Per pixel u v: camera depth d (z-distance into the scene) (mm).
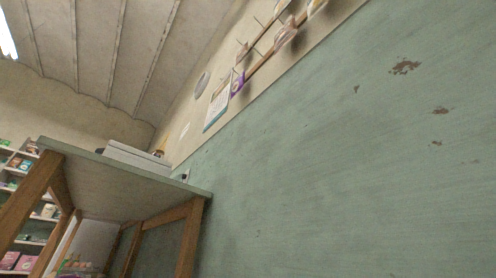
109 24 2768
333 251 348
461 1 330
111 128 4152
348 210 354
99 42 3043
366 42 463
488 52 277
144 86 3623
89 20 2749
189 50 3004
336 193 384
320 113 499
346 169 386
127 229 2499
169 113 3630
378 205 318
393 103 359
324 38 603
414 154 304
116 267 2117
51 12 2718
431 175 278
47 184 530
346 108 440
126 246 2095
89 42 3045
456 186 254
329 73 527
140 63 3299
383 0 468
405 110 338
